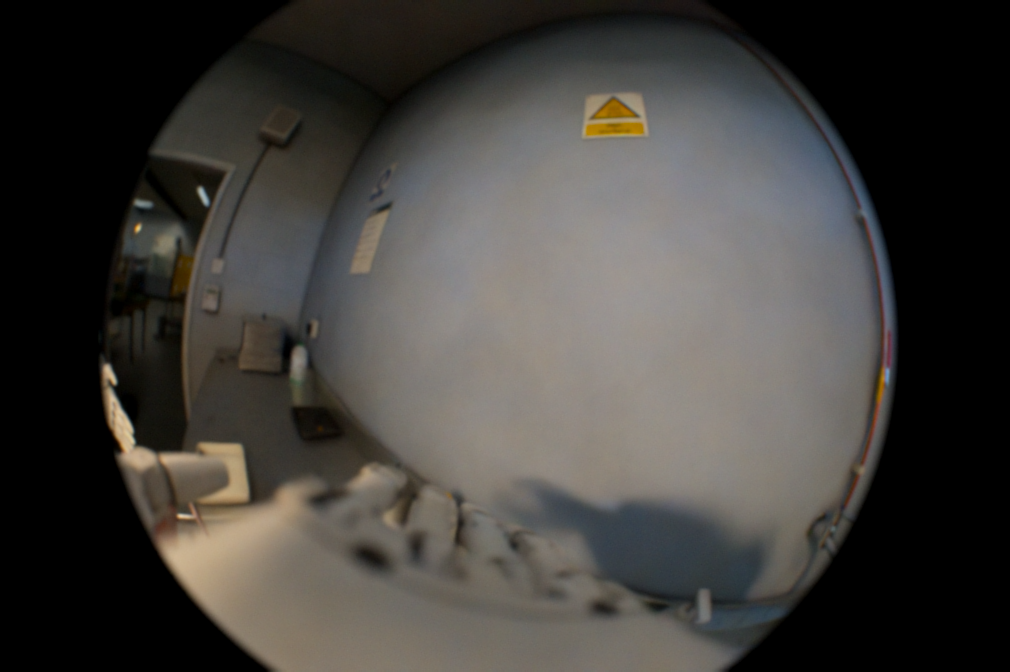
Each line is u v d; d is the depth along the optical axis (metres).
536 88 0.495
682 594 0.184
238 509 0.222
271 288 1.158
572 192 0.411
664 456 0.284
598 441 0.344
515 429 0.425
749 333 0.231
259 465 0.388
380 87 1.130
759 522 0.153
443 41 0.723
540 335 0.420
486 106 0.603
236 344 0.990
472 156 0.586
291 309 1.317
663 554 0.240
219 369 0.684
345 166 1.325
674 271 0.306
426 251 0.623
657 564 0.239
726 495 0.210
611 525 0.304
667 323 0.308
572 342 0.388
